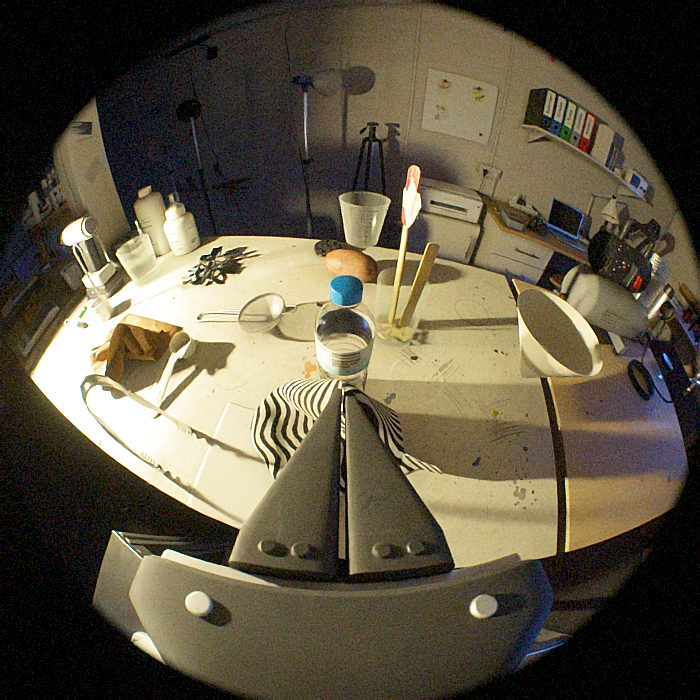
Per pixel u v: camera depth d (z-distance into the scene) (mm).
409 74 955
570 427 298
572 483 241
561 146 986
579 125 662
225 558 681
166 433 279
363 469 82
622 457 249
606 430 286
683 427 700
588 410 314
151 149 1239
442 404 327
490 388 344
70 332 384
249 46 792
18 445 723
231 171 1741
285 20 619
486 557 200
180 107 910
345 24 665
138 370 336
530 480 254
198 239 572
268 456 254
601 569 558
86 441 966
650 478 205
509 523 223
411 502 65
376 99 1162
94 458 918
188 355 351
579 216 1180
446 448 289
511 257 1284
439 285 491
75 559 481
